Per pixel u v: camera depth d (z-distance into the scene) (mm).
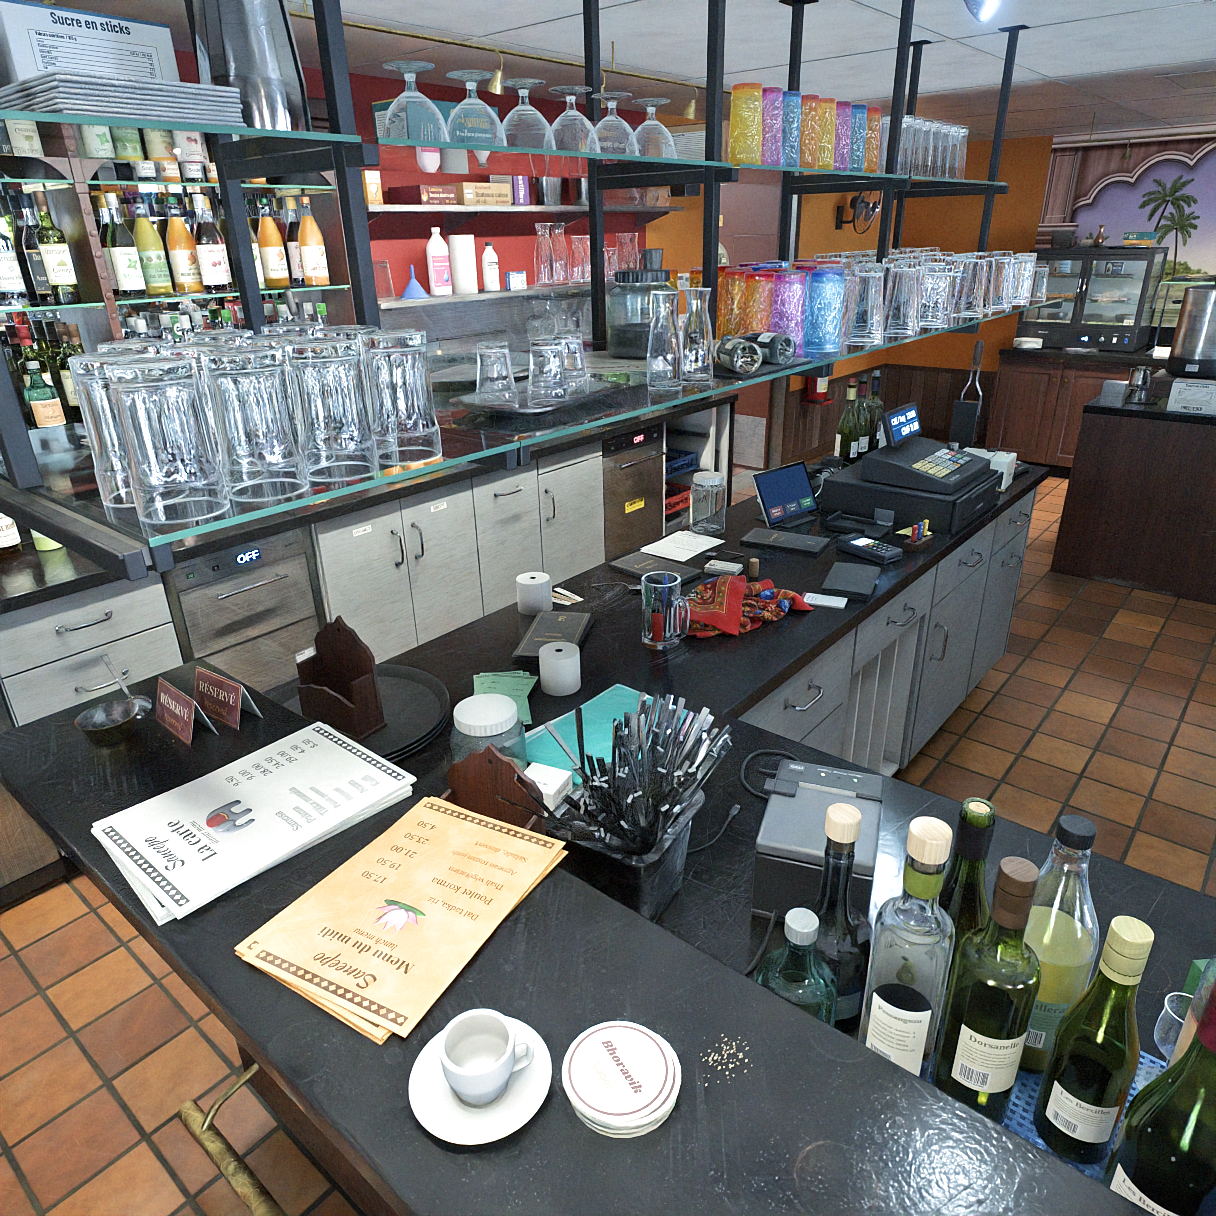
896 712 2673
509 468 1087
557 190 3834
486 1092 689
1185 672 3564
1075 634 3910
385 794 1093
